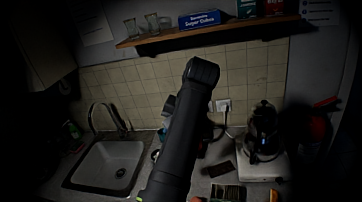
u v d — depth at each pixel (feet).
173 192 0.732
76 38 3.166
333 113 2.953
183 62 3.009
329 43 2.391
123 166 3.987
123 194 2.745
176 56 2.973
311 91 2.866
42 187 3.138
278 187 2.301
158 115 3.787
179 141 0.865
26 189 3.131
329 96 2.840
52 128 4.734
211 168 2.820
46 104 4.347
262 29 2.461
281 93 2.973
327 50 2.453
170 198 0.714
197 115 0.964
